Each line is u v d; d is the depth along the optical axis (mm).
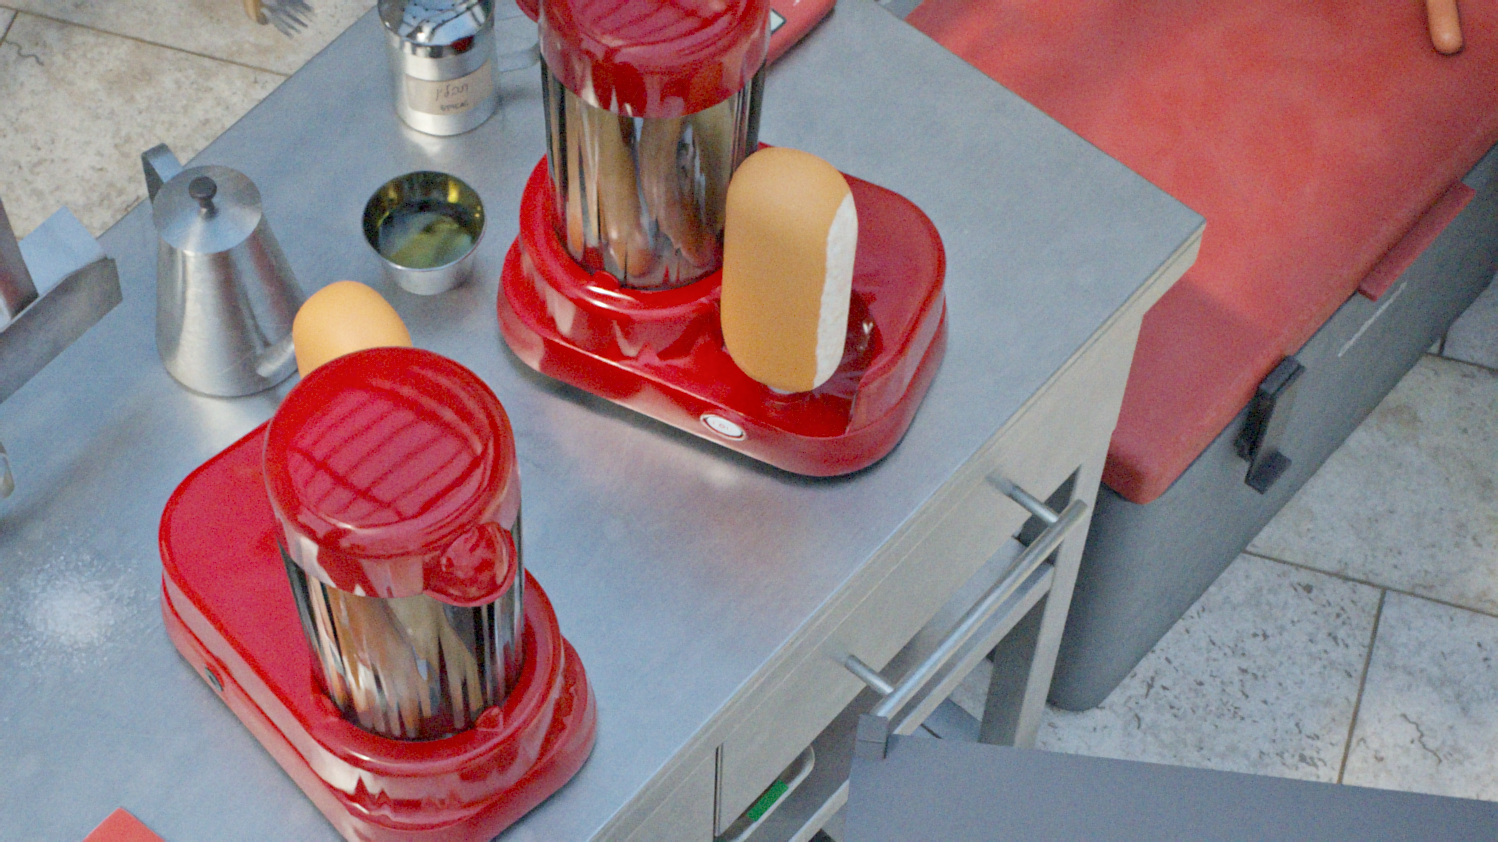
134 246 1780
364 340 1463
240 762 1616
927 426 1708
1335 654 2609
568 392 1724
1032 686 2275
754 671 1636
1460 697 2586
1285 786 1248
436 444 1363
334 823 1584
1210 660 2609
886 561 1693
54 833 1599
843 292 1561
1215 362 2228
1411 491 2685
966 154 1799
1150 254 1761
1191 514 2370
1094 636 2446
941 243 1666
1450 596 2633
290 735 1567
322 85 1834
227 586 1569
